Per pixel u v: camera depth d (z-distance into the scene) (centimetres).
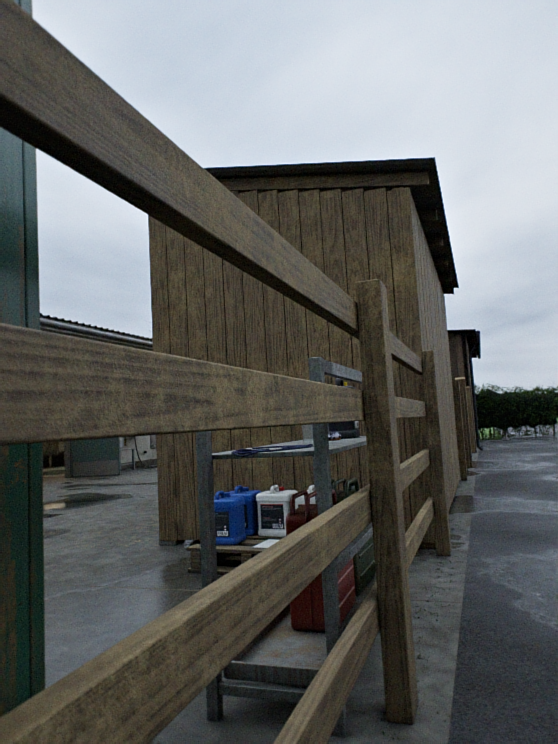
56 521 574.6
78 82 53.3
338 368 186.7
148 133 64.4
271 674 165.1
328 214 399.1
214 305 423.2
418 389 370.8
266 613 85.0
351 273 390.9
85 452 1157.3
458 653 202.9
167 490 425.2
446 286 742.0
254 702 175.6
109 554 402.2
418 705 168.2
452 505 531.0
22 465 66.8
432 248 571.3
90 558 393.0
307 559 105.7
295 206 407.6
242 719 165.9
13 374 42.8
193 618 64.7
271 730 159.1
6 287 66.8
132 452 1288.7
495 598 260.2
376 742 150.4
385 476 164.6
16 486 65.7
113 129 58.0
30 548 67.2
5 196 67.9
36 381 44.9
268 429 402.6
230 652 72.8
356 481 258.0
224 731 160.0
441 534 344.1
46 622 263.1
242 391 83.5
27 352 44.3
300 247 404.2
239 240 87.4
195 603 68.6
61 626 256.3
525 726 154.3
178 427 65.1
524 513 469.9
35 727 42.1
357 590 236.7
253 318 412.3
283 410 100.1
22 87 46.3
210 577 169.3
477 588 276.4
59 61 51.0
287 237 407.9
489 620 233.3
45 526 546.6
